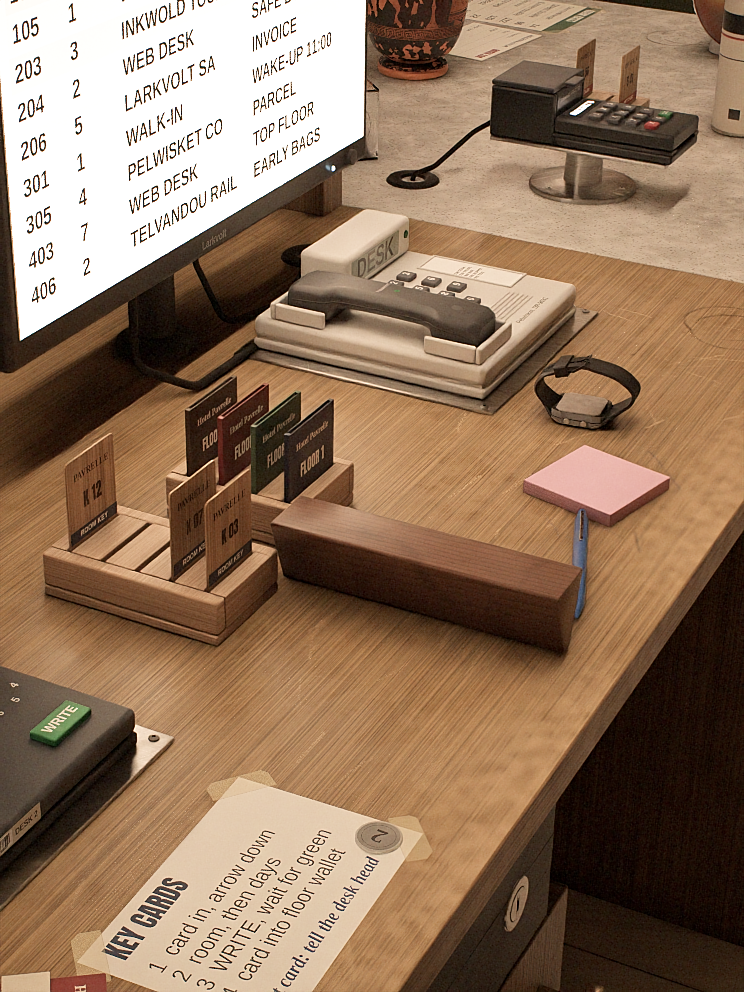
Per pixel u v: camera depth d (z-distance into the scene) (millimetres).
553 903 1239
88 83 1308
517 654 1189
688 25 2525
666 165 1863
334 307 1546
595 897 2132
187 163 1450
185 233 1471
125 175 1376
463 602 1195
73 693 1094
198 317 1644
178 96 1416
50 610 1224
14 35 1221
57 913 971
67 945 950
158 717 1123
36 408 1482
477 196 1925
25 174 1267
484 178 1974
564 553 1300
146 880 995
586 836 2100
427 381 1516
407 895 988
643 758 2018
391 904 981
